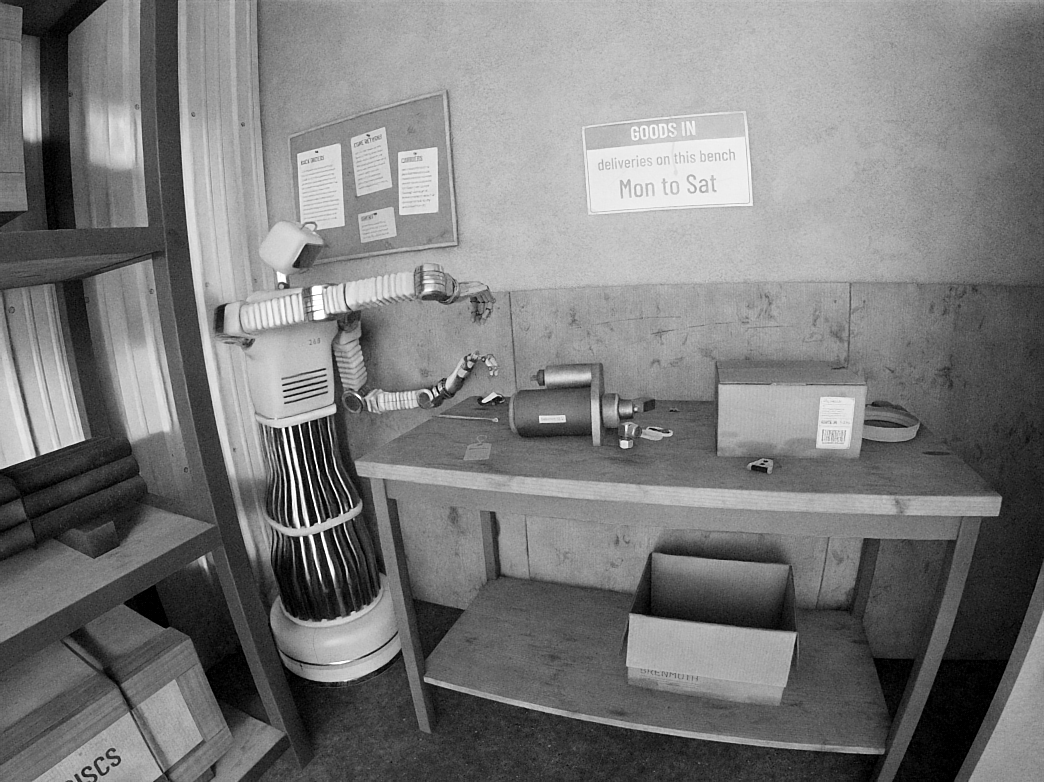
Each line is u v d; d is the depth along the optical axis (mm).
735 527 911
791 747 979
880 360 1239
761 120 1223
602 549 1693
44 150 1060
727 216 1323
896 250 1167
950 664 1294
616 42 1307
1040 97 905
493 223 1581
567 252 1517
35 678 842
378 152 1654
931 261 1135
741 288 1346
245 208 1785
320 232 1818
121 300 1370
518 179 1517
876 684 1079
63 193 1101
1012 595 1189
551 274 1552
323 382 1527
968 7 920
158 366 1491
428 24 1491
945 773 947
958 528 746
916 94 1044
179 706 980
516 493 1069
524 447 1193
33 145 1059
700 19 1206
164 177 897
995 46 920
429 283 1117
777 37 1145
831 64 1111
